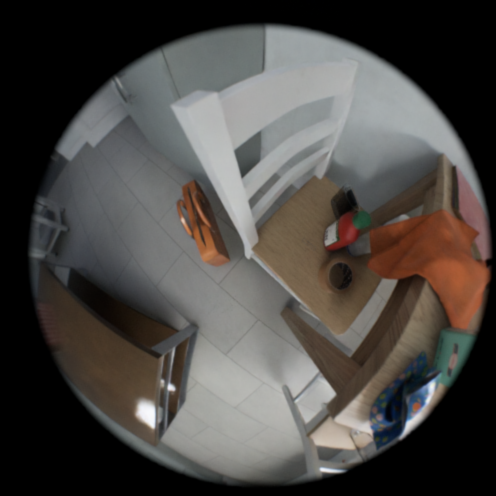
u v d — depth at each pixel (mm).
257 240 444
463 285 130
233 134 147
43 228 683
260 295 883
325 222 477
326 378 225
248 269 906
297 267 454
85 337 402
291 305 876
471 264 122
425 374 114
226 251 874
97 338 407
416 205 376
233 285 890
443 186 192
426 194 301
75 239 922
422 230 209
